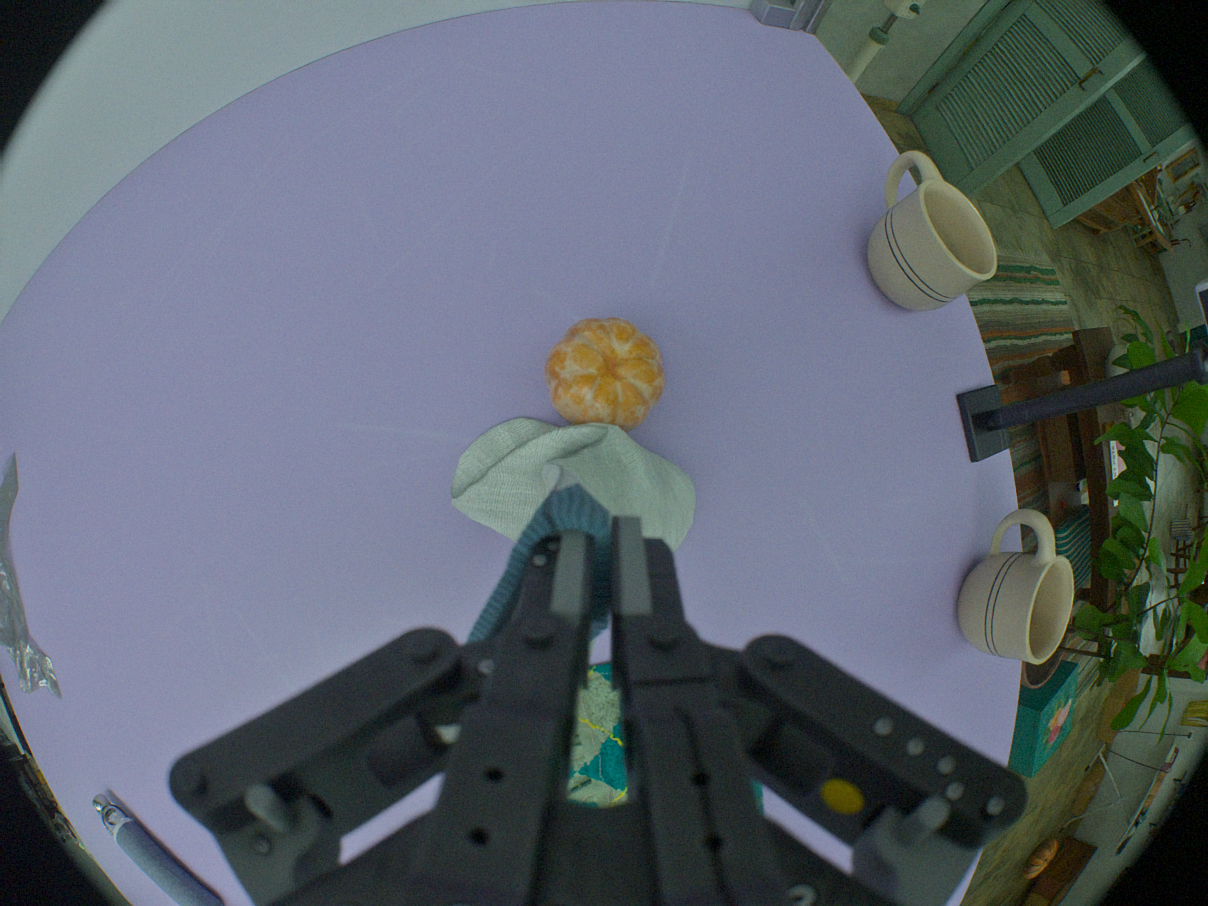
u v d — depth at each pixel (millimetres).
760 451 314
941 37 908
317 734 50
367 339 297
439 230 311
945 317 347
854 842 51
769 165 345
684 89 348
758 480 312
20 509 221
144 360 274
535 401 304
